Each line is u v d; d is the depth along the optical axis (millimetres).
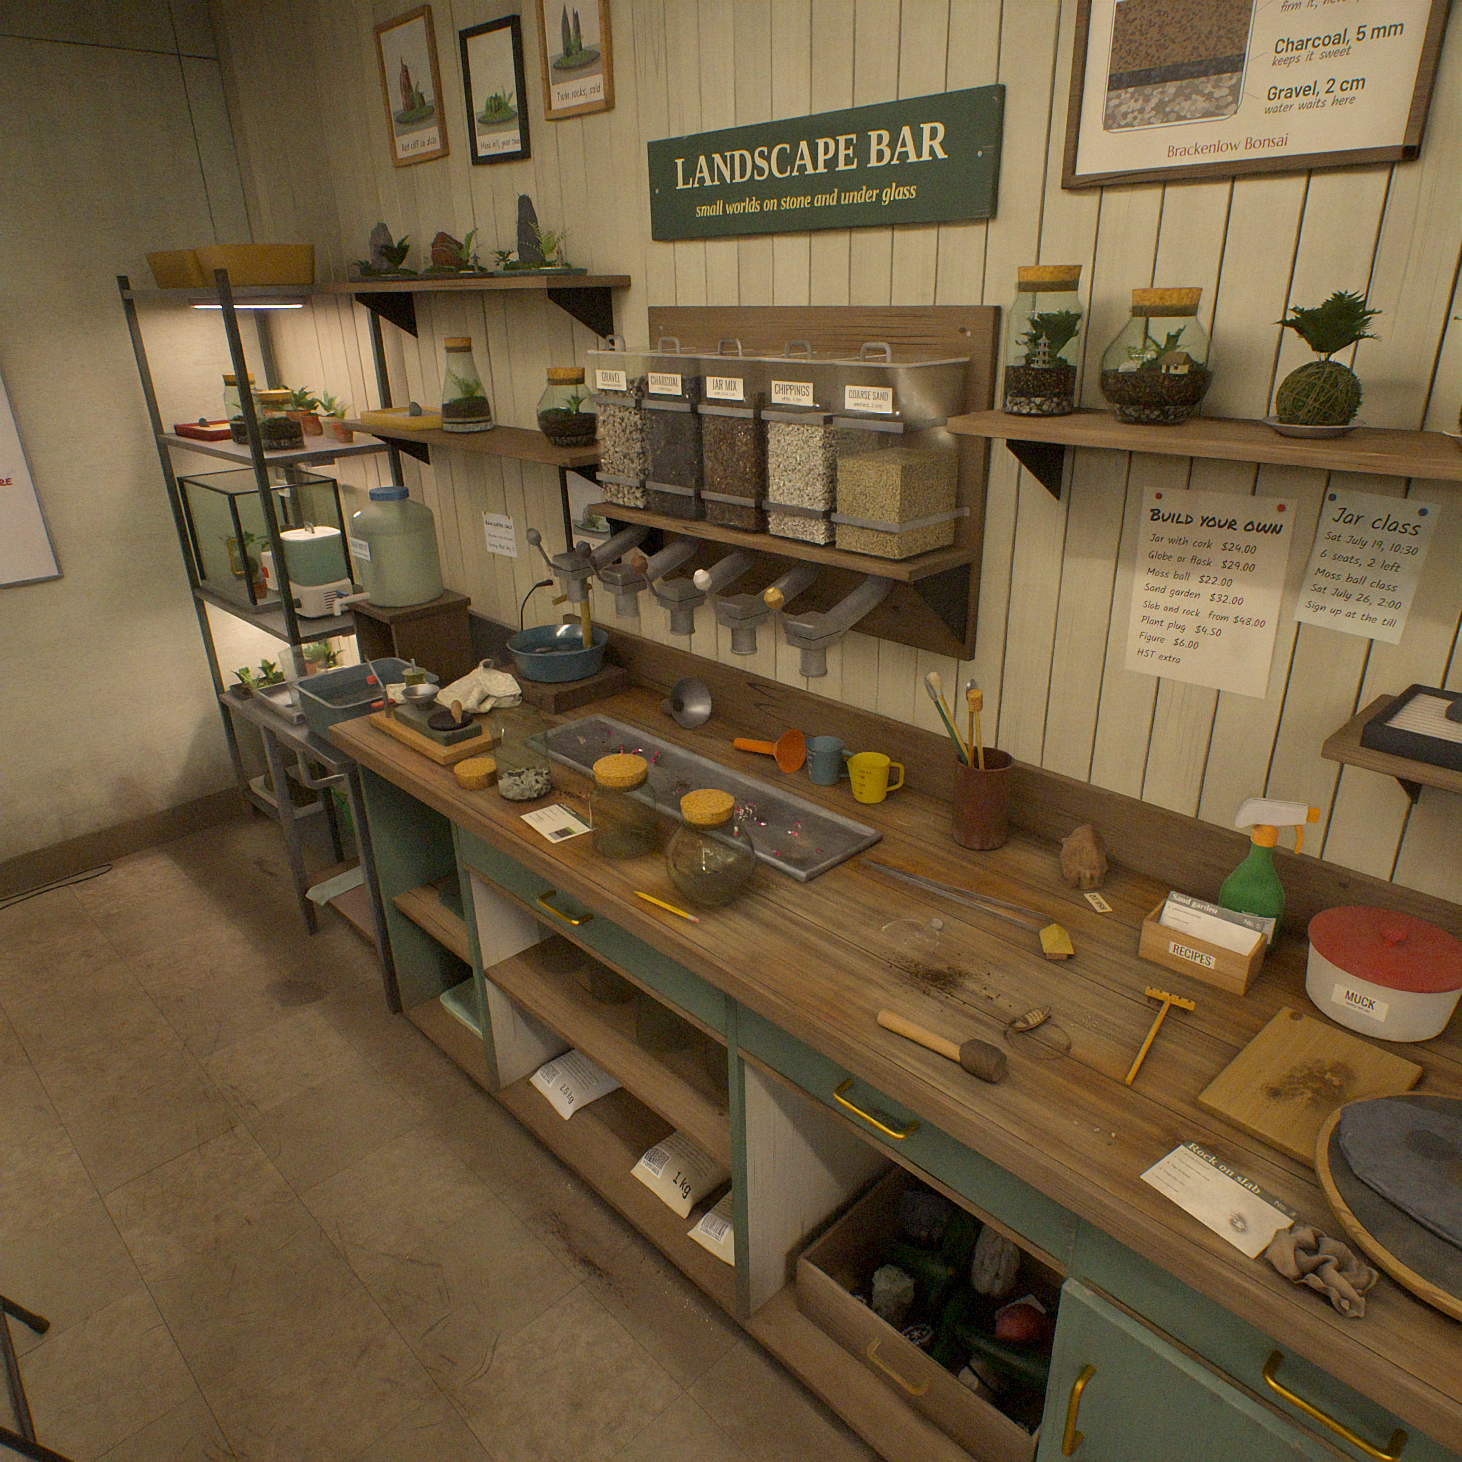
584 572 2047
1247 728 1514
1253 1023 1333
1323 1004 1339
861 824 1809
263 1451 1755
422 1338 1937
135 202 3144
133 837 3633
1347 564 1353
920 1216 1900
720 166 1879
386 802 2438
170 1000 2884
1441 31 1120
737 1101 1634
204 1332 1959
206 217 3284
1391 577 1321
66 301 3093
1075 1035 1319
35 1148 2392
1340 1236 1037
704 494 1907
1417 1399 897
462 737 2156
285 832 3019
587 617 2472
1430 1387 897
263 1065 2633
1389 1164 1052
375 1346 1925
